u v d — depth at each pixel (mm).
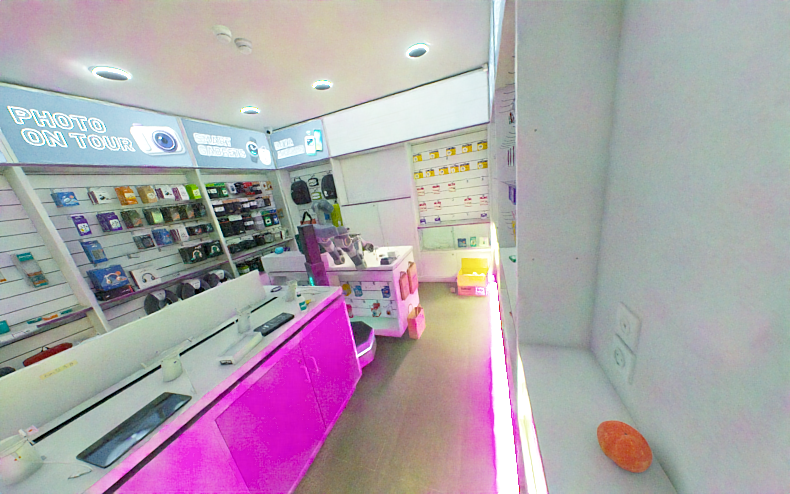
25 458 646
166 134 2605
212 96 2409
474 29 1955
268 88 2419
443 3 1614
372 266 2245
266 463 1094
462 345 2231
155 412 814
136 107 2400
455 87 2784
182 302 1241
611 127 609
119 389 972
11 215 1847
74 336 2105
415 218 3442
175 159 2672
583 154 644
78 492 607
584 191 669
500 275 2055
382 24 1730
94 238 2234
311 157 3691
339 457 1436
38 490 627
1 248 1804
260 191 3698
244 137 3458
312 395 1390
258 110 2908
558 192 690
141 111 2420
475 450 1366
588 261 721
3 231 1814
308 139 3611
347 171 3797
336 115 3353
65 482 637
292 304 1531
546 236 737
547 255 753
